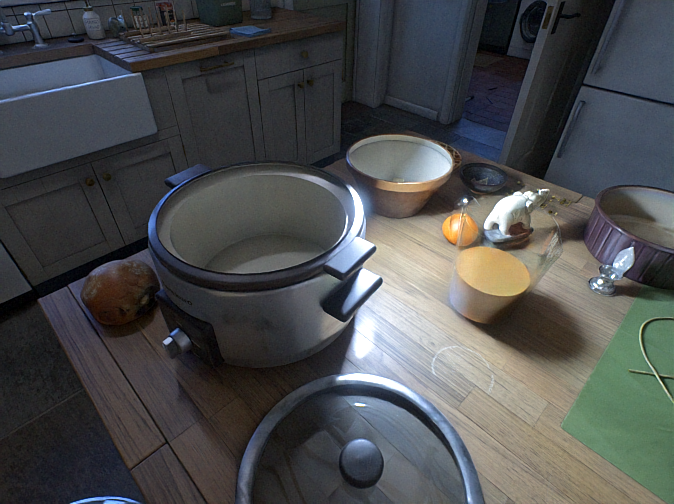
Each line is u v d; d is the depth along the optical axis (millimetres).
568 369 498
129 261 561
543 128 2417
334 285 432
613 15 1790
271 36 1902
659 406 460
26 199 1514
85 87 1448
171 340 446
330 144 2606
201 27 1913
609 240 625
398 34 3343
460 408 457
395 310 570
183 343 450
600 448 423
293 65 2095
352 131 3250
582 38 2158
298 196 581
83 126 1503
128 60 1546
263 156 2241
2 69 1588
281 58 2022
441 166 751
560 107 2476
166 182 529
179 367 494
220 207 568
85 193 1655
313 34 2068
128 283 535
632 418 449
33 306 1758
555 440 430
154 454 414
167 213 487
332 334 486
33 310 1740
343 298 433
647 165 1950
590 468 408
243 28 1954
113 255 1940
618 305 582
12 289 1618
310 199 573
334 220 546
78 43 1743
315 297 421
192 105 1813
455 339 532
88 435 1324
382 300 585
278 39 1936
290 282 393
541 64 1920
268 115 2132
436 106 3389
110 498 763
